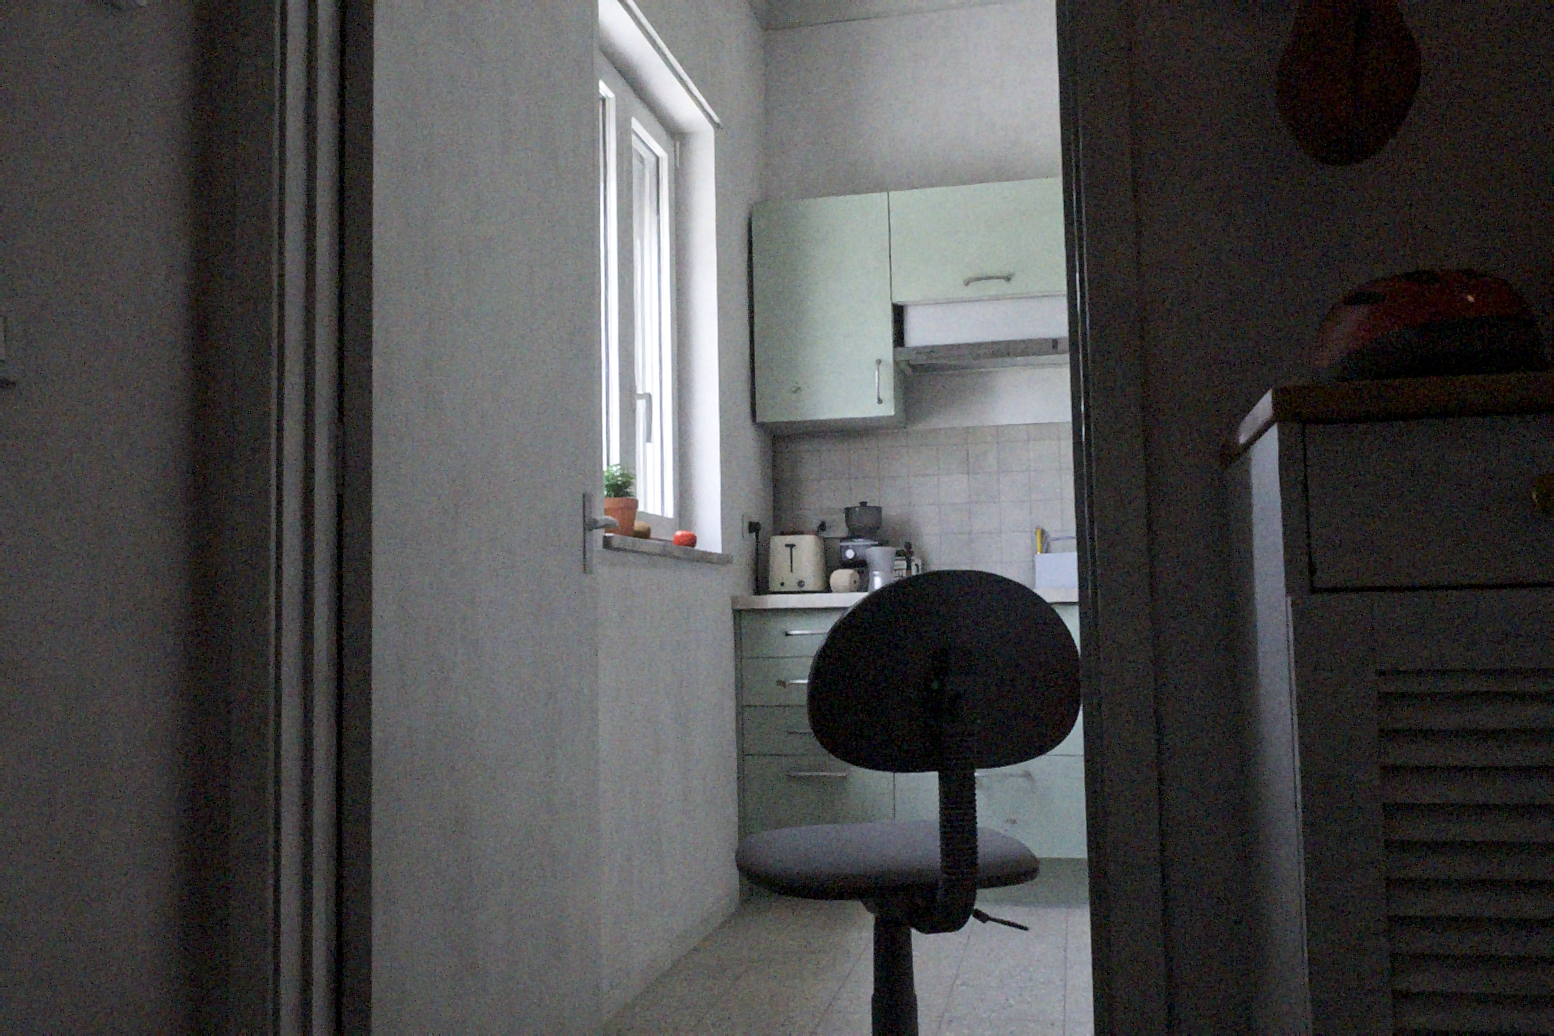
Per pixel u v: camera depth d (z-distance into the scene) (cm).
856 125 469.9
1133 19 141.5
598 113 304.0
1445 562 97.7
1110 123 140.0
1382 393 97.4
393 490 176.0
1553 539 96.3
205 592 160.2
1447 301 102.9
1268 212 137.2
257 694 156.4
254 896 154.7
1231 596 135.4
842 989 306.8
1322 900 96.2
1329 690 97.1
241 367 159.9
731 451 412.1
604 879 289.6
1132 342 137.9
